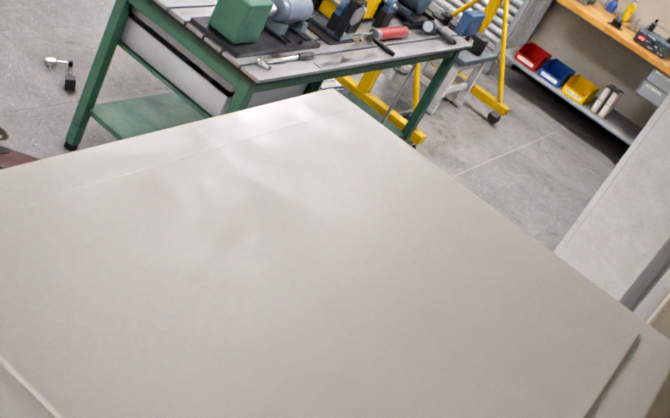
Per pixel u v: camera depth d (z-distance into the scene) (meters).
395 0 4.506
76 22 5.127
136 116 4.151
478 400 0.454
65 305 0.377
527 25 8.011
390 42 4.493
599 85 7.885
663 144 2.774
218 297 0.426
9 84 4.322
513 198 5.919
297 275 0.469
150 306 0.400
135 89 4.825
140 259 0.422
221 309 0.420
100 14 5.342
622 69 7.756
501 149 6.510
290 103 0.635
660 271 0.962
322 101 0.662
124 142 0.501
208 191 0.494
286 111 0.622
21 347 0.349
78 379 0.349
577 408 0.488
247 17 3.508
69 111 4.370
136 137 0.510
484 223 0.615
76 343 0.363
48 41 4.814
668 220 2.816
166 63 3.789
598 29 7.787
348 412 0.403
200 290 0.424
